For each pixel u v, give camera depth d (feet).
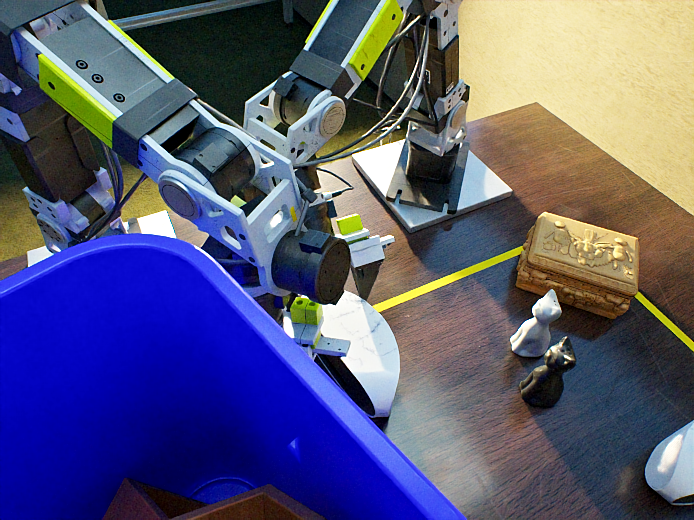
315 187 1.891
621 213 2.813
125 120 1.185
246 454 1.587
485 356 2.178
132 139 1.183
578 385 2.091
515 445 1.917
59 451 1.164
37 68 1.201
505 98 5.988
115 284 0.989
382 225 2.717
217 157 1.214
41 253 2.469
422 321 2.297
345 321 1.979
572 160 3.137
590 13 4.597
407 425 1.963
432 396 2.047
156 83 1.278
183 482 1.685
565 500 1.786
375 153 3.065
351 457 0.744
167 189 1.238
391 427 1.957
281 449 1.130
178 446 1.527
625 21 4.327
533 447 1.913
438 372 2.122
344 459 0.778
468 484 1.818
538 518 1.745
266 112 1.780
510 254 2.587
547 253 2.252
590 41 4.698
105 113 1.171
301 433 0.909
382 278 2.466
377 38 1.673
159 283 1.005
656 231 2.720
